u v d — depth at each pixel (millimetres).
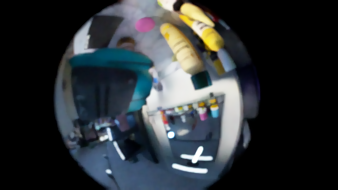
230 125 227
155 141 809
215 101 250
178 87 468
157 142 758
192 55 116
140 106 62
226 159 167
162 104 604
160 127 682
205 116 292
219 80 268
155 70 475
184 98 452
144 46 224
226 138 237
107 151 1714
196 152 399
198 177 343
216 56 131
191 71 133
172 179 546
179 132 502
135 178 641
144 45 219
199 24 66
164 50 285
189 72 139
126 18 76
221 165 179
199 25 69
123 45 147
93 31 52
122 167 978
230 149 178
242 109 123
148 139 930
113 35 116
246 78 84
